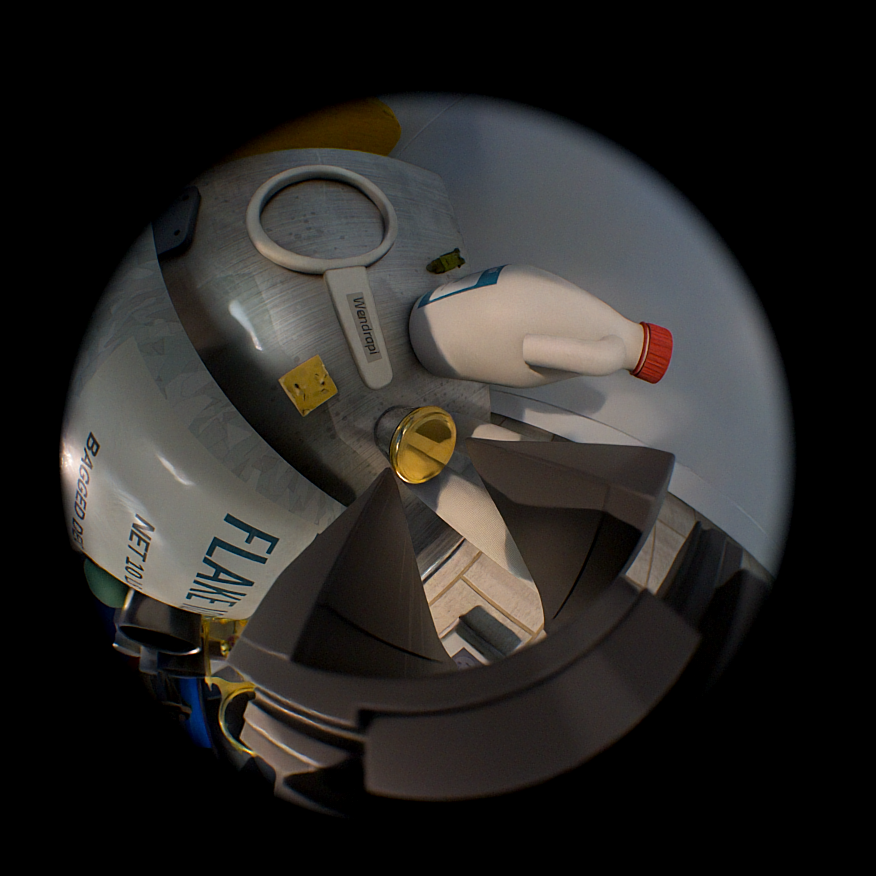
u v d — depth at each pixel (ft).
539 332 0.231
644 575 0.337
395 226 0.187
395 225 0.184
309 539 0.300
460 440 0.733
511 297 0.211
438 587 0.886
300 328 0.271
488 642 0.545
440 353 0.452
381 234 0.209
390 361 0.506
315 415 0.418
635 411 0.600
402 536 0.198
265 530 0.204
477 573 0.889
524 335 0.251
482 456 0.218
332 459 0.516
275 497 0.234
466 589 0.833
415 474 0.521
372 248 0.234
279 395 0.316
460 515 0.526
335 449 0.511
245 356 0.202
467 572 0.912
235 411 0.170
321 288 0.241
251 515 0.180
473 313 0.285
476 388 0.899
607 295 0.321
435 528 0.944
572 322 0.182
